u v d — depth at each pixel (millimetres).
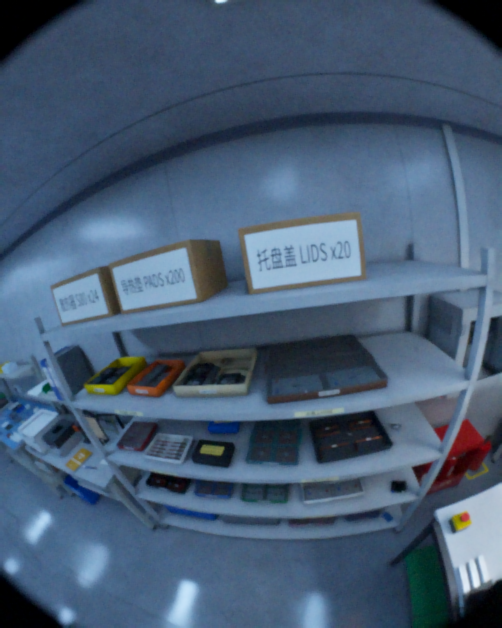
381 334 1065
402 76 406
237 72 450
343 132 783
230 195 950
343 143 802
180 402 803
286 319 1108
